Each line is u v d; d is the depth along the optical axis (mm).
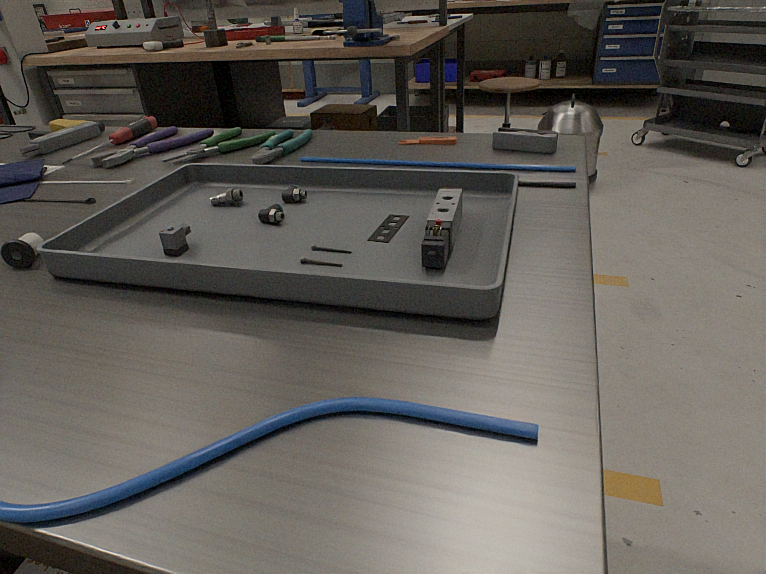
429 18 3087
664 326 1837
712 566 1107
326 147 783
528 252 459
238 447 286
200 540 239
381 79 5626
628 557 1136
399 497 252
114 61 2434
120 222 551
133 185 686
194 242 510
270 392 323
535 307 385
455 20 2852
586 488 250
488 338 356
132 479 262
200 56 2291
